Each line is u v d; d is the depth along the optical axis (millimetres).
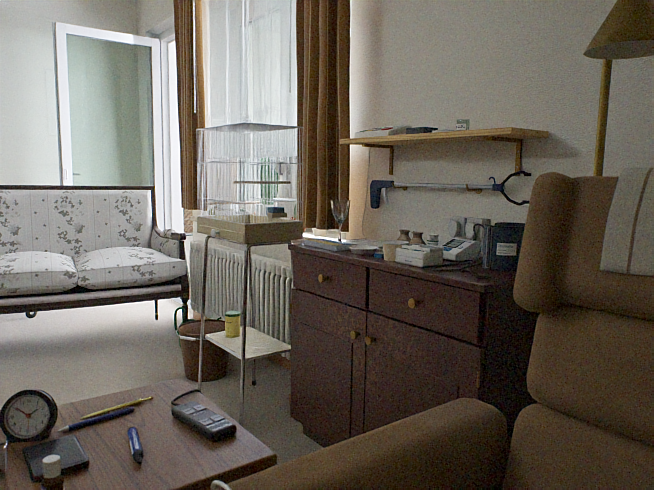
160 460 877
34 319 3850
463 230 1874
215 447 921
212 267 3308
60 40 3934
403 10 2092
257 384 2727
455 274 1503
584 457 835
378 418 1743
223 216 2526
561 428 877
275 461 904
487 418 967
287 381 2774
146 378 2782
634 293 800
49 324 3731
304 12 2284
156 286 3282
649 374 789
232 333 2464
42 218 3450
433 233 2045
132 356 3111
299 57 2383
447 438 896
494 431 963
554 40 1609
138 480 819
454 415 960
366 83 2291
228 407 2453
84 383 2702
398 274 1633
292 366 2154
